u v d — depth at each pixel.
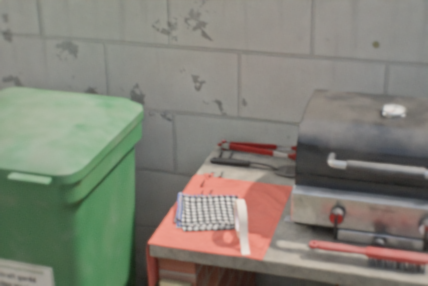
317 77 2.391
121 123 2.189
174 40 2.475
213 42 2.440
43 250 2.075
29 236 2.068
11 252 2.114
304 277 1.857
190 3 2.409
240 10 2.373
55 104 2.251
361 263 1.847
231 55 2.442
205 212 2.050
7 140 2.035
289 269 1.860
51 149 1.988
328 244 1.852
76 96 2.313
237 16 2.384
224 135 2.562
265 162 2.345
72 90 2.656
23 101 2.276
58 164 1.943
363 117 1.946
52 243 2.054
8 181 1.983
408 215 1.860
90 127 2.115
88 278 2.142
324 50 2.351
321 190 1.927
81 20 2.540
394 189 1.887
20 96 2.313
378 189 1.899
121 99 2.306
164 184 2.706
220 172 2.289
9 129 2.092
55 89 2.674
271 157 2.375
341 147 1.896
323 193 1.912
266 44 2.394
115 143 2.132
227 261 1.901
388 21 2.262
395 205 1.859
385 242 1.901
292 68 2.401
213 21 2.412
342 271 1.822
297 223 2.019
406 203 1.861
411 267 1.807
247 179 2.246
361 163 1.829
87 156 2.000
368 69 2.335
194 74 2.504
